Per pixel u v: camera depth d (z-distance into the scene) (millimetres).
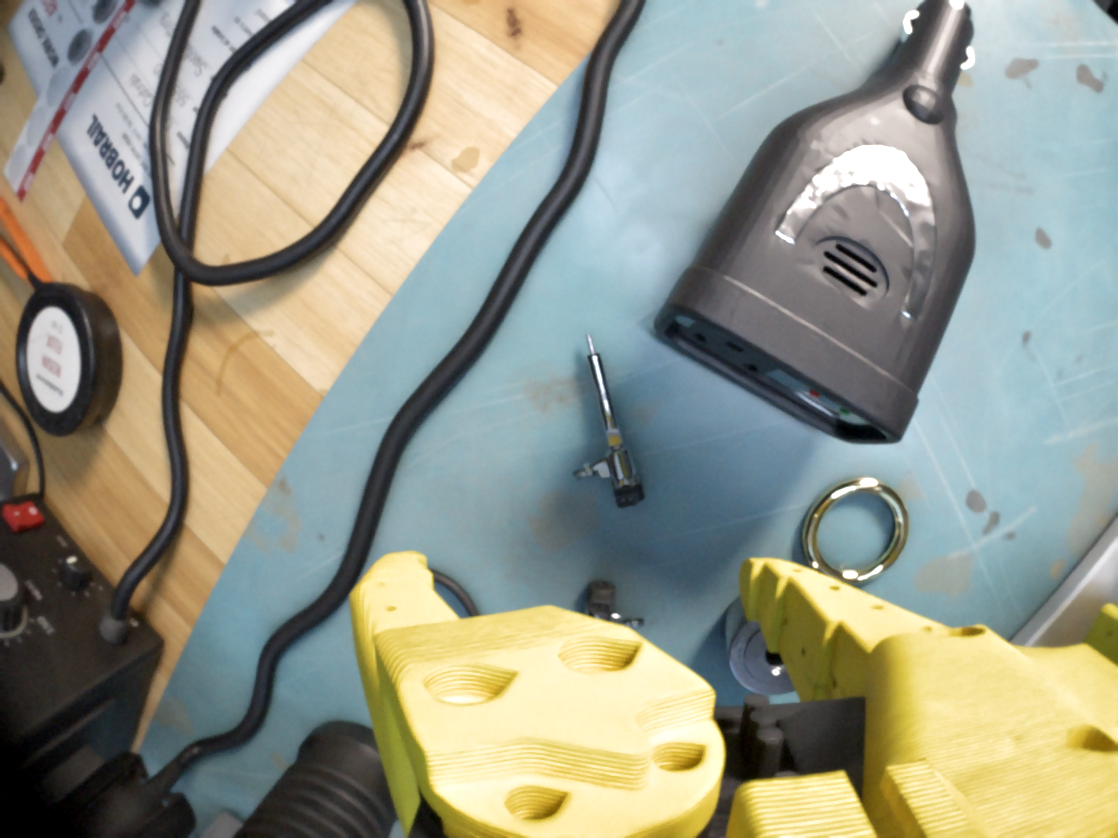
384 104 196
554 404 196
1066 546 194
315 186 197
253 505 203
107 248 201
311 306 199
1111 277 189
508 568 198
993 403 193
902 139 152
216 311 200
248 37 195
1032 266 190
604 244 194
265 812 142
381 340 196
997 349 192
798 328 141
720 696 199
